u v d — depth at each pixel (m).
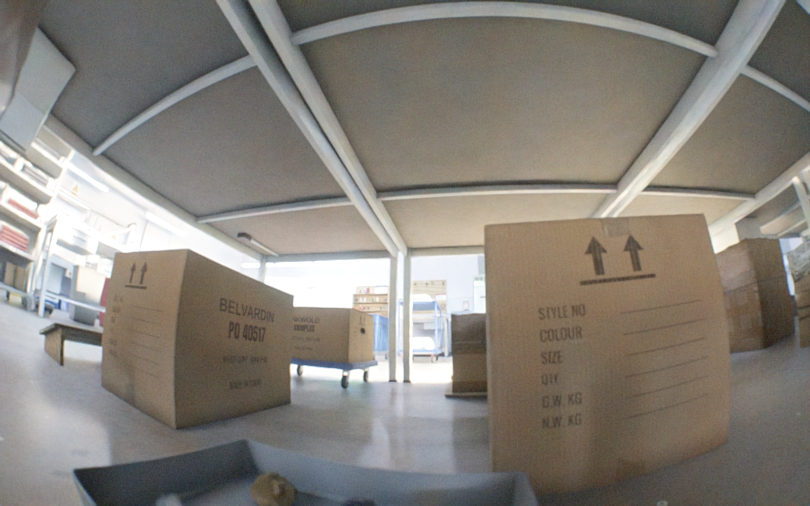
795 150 0.631
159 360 0.417
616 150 0.953
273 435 0.515
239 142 0.867
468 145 0.983
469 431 0.658
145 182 0.971
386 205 1.404
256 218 1.473
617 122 0.809
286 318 0.931
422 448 0.538
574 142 0.936
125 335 0.431
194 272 0.515
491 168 1.117
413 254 2.001
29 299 0.690
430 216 1.533
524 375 0.353
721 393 0.275
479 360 1.245
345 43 0.575
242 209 1.357
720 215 1.417
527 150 1.000
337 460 0.438
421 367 3.055
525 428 0.330
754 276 0.812
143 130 0.670
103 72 0.375
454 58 0.638
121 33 0.309
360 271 7.350
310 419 0.704
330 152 0.949
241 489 0.251
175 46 0.437
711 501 0.142
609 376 0.328
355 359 1.471
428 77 0.698
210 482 0.233
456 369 1.241
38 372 0.195
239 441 0.321
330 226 1.623
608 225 0.395
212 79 0.557
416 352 3.897
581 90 0.706
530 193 1.301
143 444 0.252
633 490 0.242
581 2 0.446
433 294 6.975
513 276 0.398
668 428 0.282
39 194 0.860
